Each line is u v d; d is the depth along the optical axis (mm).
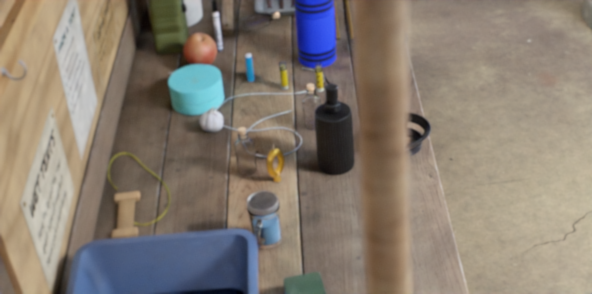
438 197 1771
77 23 1628
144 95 2026
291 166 1832
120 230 1643
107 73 1884
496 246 2891
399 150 587
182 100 1944
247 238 1449
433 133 3364
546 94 3600
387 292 655
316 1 2025
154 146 1872
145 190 1755
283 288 1560
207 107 1968
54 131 1440
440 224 1709
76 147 1587
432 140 3329
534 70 3741
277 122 1953
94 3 1781
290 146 1886
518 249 2884
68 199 1500
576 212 3036
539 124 3434
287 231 1677
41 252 1314
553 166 3231
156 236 1443
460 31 3979
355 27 540
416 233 1686
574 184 3154
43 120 1384
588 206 3063
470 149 3293
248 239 1447
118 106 1951
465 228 2954
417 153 1880
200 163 1830
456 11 4127
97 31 1795
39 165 1341
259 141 1896
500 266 2820
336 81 2089
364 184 605
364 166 595
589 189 3135
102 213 1694
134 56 2164
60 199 1449
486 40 3924
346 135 1768
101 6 1846
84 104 1660
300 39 2097
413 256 1637
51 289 1352
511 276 2786
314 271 1597
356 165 1842
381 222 617
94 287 1427
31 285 1251
